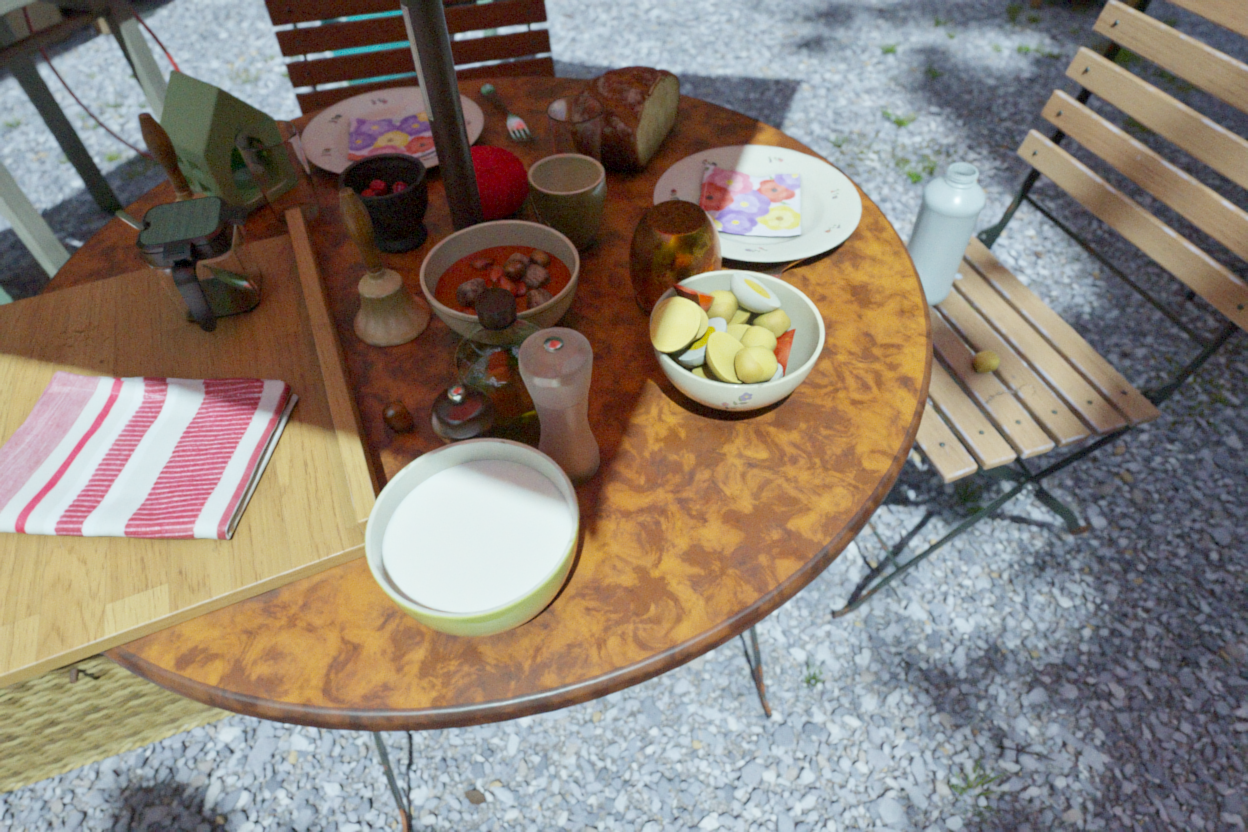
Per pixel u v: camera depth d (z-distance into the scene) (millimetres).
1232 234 937
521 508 547
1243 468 1522
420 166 831
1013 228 2083
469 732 1207
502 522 539
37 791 1158
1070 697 1218
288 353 732
